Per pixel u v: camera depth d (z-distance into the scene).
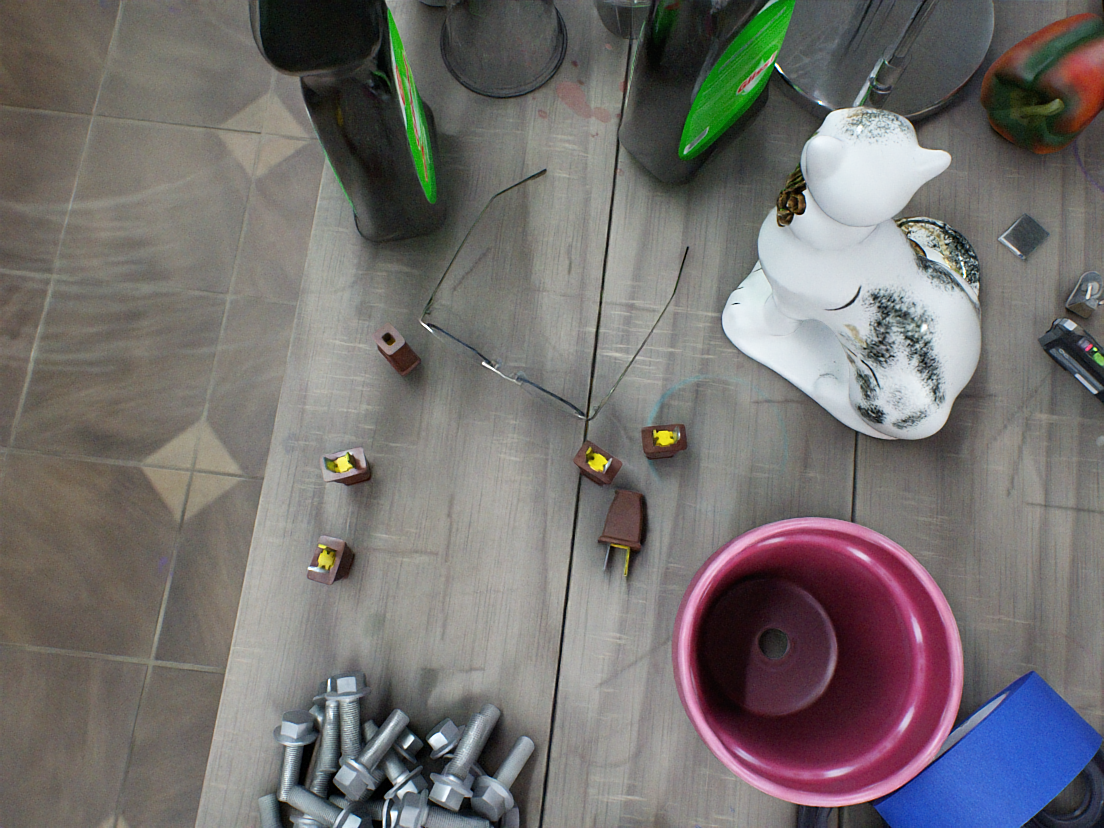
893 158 0.399
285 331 1.407
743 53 0.515
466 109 0.644
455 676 0.558
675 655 0.448
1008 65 0.584
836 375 0.589
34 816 1.255
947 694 0.434
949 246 0.597
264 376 1.391
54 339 1.408
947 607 0.440
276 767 0.547
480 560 0.573
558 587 0.569
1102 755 0.529
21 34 1.528
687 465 0.586
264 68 1.509
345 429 0.593
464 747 0.505
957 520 0.576
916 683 0.465
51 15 1.535
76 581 1.325
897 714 0.465
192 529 1.340
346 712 0.516
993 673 0.555
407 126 0.500
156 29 1.527
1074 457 0.584
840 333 0.519
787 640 0.554
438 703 0.555
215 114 1.492
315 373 0.602
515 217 0.625
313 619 0.567
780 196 0.463
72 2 1.540
